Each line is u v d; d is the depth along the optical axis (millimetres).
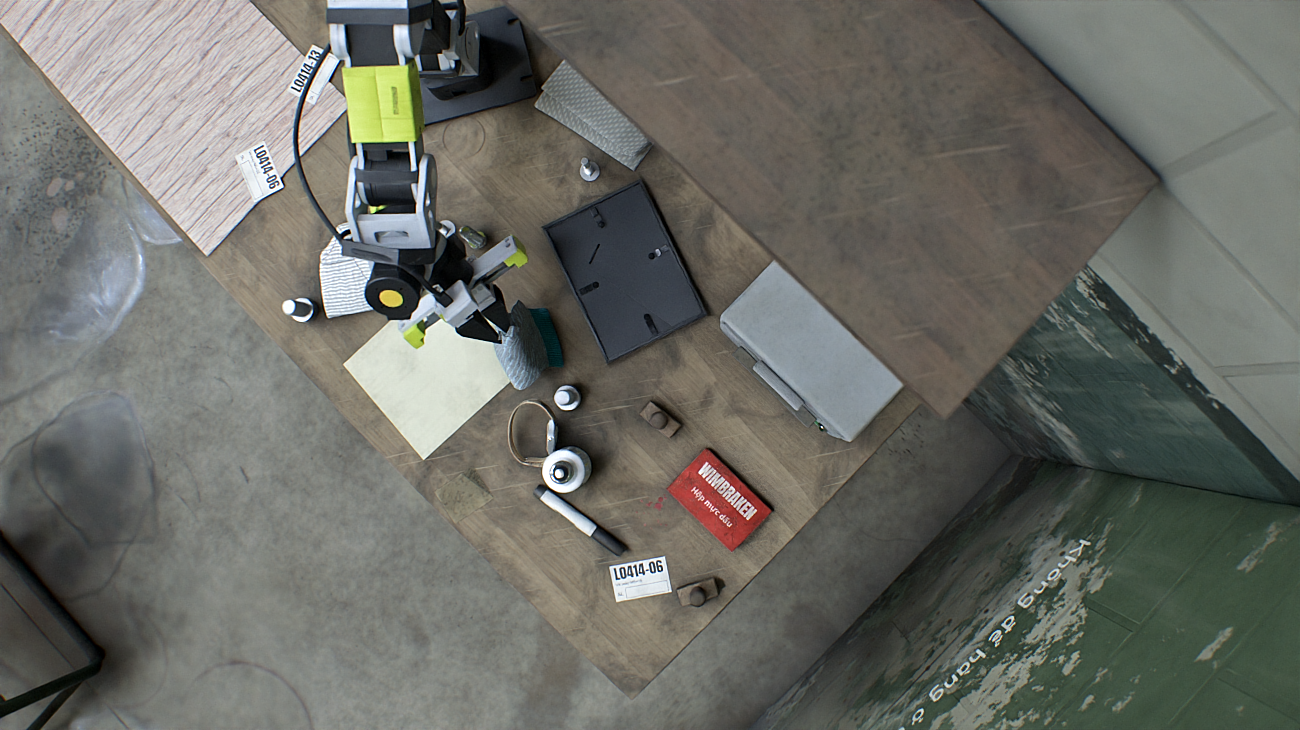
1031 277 755
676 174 1368
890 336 752
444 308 1121
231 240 1363
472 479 1339
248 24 1382
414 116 1037
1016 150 762
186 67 1378
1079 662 1202
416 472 1340
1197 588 1106
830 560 2140
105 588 2134
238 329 2176
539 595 1329
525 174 1368
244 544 2142
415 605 2133
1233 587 1044
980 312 753
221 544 2142
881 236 757
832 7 770
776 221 758
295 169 1370
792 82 765
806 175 760
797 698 2013
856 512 2147
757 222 758
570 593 1329
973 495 2149
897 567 2138
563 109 1370
